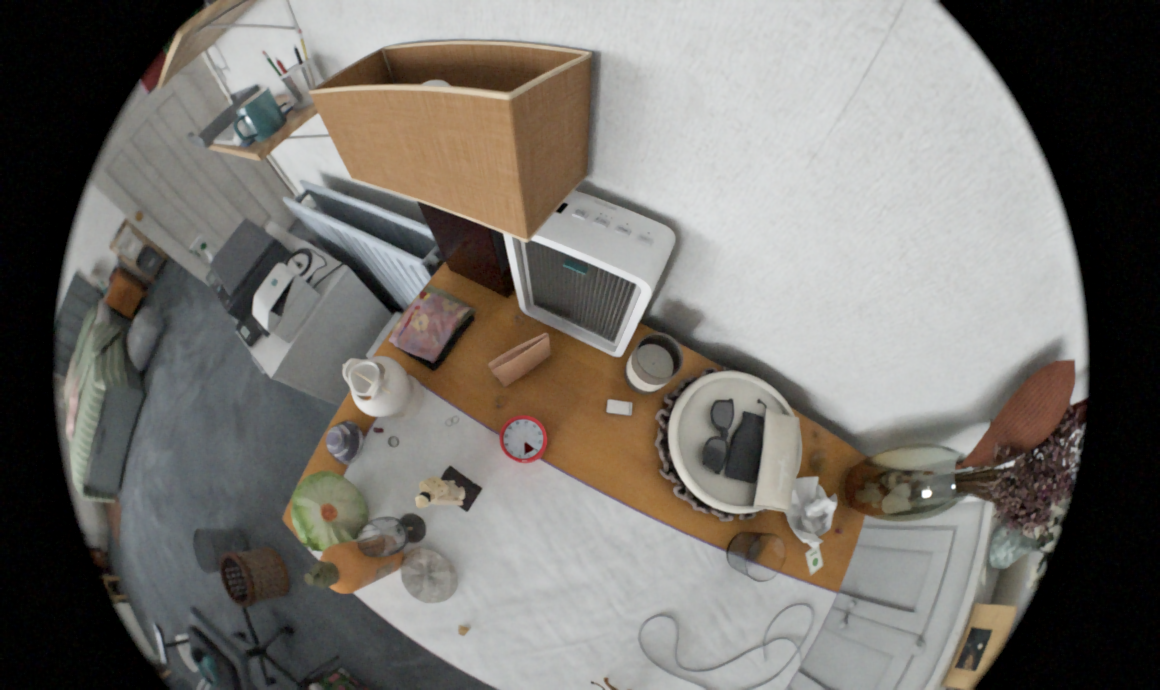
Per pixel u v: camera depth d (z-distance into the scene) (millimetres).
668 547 511
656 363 565
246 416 1242
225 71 371
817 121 200
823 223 292
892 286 283
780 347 529
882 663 389
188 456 1108
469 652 428
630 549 510
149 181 517
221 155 898
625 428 585
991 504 326
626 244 400
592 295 514
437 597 454
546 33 246
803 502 533
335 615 955
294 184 1036
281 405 1280
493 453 562
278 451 1199
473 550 501
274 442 1212
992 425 201
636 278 386
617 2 186
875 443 563
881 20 73
